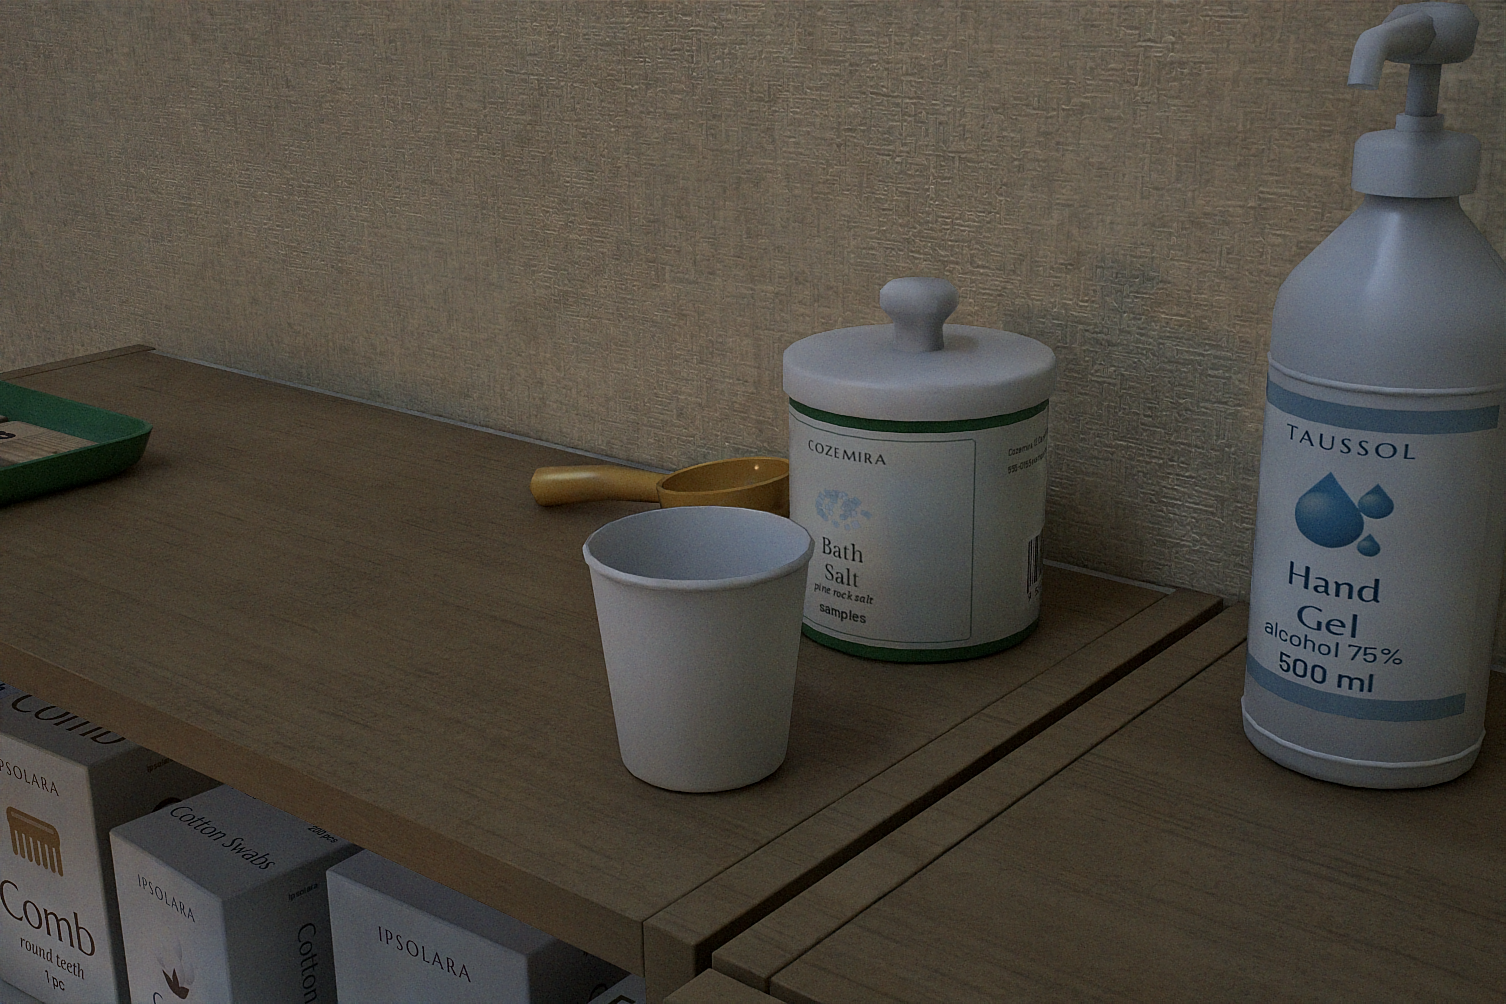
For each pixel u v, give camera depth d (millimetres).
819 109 735
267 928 748
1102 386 684
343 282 960
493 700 593
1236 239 635
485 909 689
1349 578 506
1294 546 515
